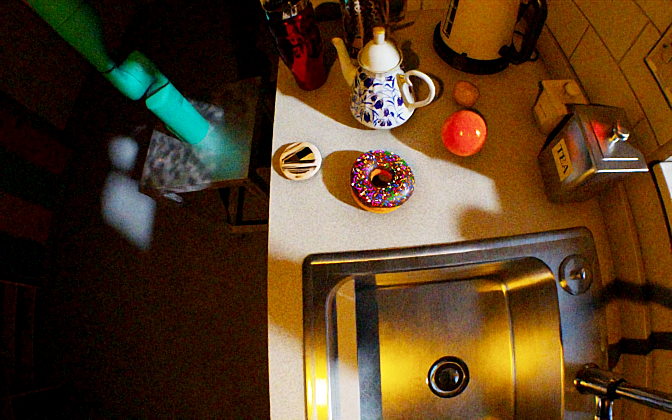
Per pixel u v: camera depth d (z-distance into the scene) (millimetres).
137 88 558
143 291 1499
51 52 1962
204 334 1357
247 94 849
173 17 2450
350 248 454
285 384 402
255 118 813
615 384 259
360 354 550
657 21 193
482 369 494
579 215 396
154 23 2511
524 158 446
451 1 434
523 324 460
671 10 163
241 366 1274
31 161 1599
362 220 465
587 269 344
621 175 285
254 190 842
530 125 462
